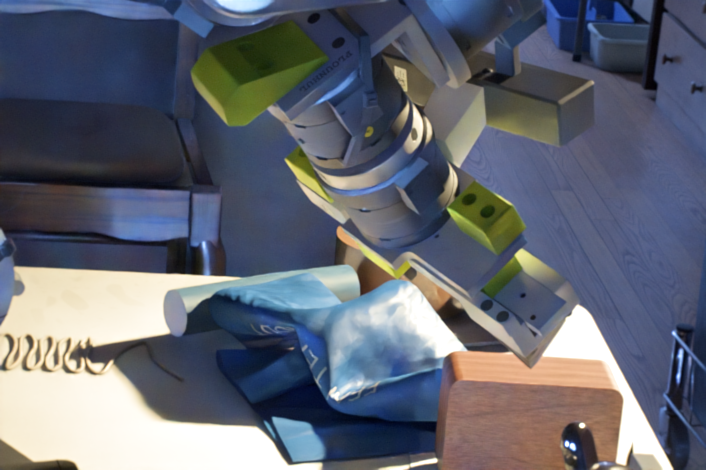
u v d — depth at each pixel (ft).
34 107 9.233
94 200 8.407
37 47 9.883
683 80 15.947
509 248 2.971
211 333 4.231
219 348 4.148
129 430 3.701
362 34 2.752
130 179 8.508
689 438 9.376
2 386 3.864
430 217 3.030
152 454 3.604
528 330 2.974
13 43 9.869
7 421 3.702
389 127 2.884
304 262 10.359
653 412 10.210
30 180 8.400
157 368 4.013
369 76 2.766
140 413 3.783
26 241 10.225
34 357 4.023
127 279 4.532
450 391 3.463
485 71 3.132
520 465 3.516
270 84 2.760
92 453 3.590
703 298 9.087
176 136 9.083
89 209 8.419
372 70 2.805
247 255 10.326
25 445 3.603
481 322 3.055
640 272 12.473
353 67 2.775
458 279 2.977
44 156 8.491
